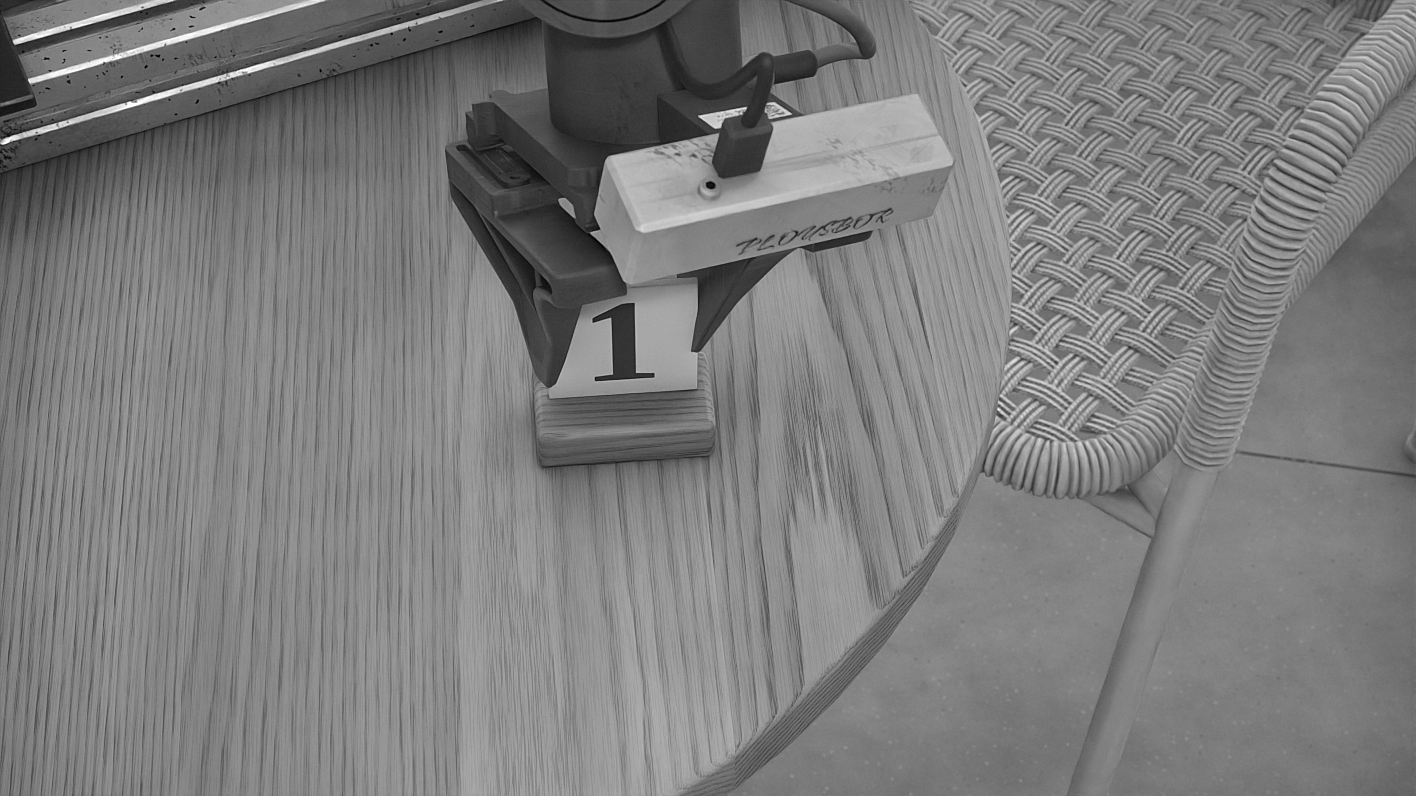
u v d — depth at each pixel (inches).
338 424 31.54
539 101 27.51
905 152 23.87
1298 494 68.36
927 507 30.71
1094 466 46.11
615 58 25.61
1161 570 46.94
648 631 29.39
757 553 30.20
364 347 32.44
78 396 31.82
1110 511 47.16
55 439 31.32
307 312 32.86
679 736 28.39
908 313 32.95
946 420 31.68
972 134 35.35
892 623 30.20
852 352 32.47
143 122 35.03
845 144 23.80
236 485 30.84
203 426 31.49
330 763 28.09
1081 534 67.34
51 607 29.54
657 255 23.29
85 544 30.19
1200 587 66.15
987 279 33.40
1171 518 46.01
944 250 33.76
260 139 35.15
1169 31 55.62
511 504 30.68
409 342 32.51
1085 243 50.93
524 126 26.77
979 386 32.08
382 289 33.16
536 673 28.97
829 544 30.30
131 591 29.71
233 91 35.35
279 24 34.82
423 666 29.02
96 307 32.89
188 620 29.43
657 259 23.35
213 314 32.82
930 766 62.25
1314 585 66.22
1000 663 64.41
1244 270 41.64
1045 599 65.83
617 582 29.88
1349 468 69.01
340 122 35.40
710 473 31.05
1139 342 48.73
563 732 28.41
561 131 26.55
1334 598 65.93
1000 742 62.76
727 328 32.74
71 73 33.81
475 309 32.93
